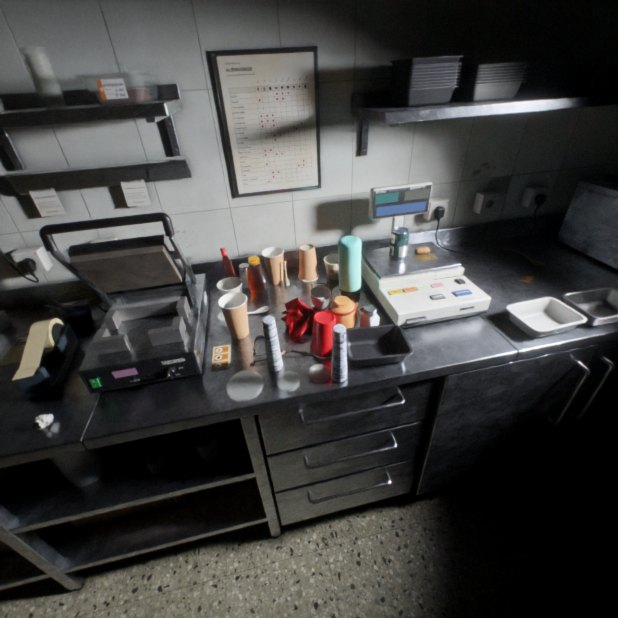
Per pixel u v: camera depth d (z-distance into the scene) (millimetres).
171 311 1020
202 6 938
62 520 974
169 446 1143
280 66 1043
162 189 1173
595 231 1331
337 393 877
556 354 998
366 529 1349
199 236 1293
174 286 1104
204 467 1073
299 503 1186
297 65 1051
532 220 1565
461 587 1183
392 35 1072
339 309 1003
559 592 1159
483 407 1073
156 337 884
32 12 874
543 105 987
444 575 1213
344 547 1300
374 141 1239
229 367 949
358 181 1309
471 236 1540
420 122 1238
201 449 1054
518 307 1058
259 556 1289
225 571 1255
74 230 779
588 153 1462
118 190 1145
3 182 1062
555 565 1222
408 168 1324
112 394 888
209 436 1081
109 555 1152
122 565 1286
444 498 1433
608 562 1222
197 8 938
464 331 1032
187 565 1276
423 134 1264
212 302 1242
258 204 1275
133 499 1000
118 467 1088
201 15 948
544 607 1129
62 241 1196
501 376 1000
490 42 1143
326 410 930
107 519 1227
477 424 1124
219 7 947
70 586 1191
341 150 1232
